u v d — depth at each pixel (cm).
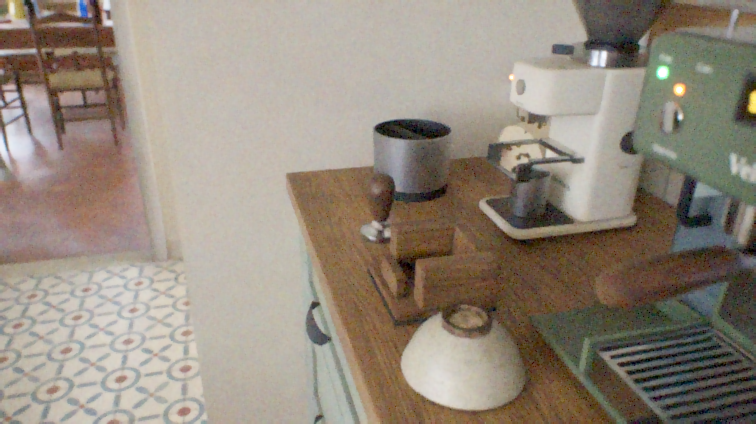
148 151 232.5
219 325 114.6
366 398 53.7
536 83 73.9
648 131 41.1
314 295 100.4
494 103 110.5
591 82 73.4
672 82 38.5
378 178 77.7
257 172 103.6
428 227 69.8
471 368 50.9
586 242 81.0
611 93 74.1
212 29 91.7
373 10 97.2
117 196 319.2
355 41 98.6
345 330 61.7
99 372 187.6
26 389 180.0
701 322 53.8
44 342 201.3
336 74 100.0
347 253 77.2
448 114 108.9
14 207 304.2
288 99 99.6
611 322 59.9
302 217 87.6
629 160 79.3
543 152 92.4
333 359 84.9
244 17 92.3
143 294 229.8
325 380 95.3
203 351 116.1
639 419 44.2
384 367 56.3
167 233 250.4
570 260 76.2
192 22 90.5
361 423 68.0
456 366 51.1
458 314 54.9
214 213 104.6
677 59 37.9
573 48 78.0
